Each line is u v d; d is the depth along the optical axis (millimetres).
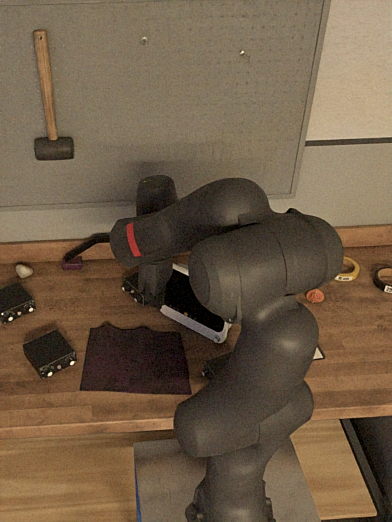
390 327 1427
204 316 1377
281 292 717
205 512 1080
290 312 721
